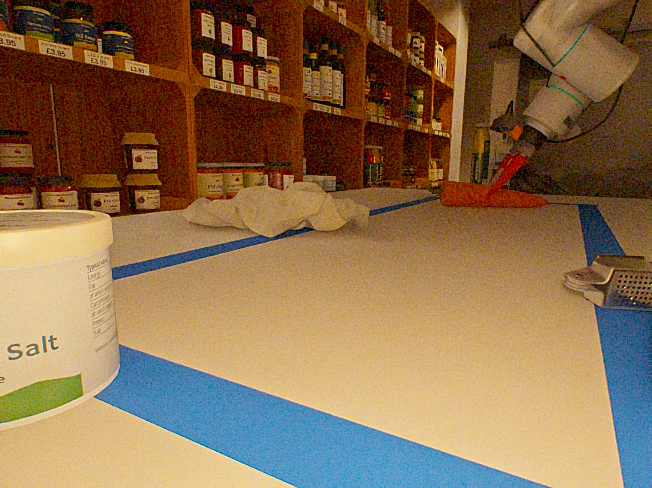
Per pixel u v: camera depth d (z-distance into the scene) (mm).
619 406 180
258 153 1645
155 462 144
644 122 3911
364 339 246
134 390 188
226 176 1317
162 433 160
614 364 218
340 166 2048
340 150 2035
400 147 2412
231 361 217
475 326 268
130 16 1154
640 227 704
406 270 405
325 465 143
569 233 634
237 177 1330
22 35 764
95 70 940
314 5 1530
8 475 138
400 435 160
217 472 140
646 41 3818
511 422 169
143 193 1061
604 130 4071
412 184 2718
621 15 3941
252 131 1643
